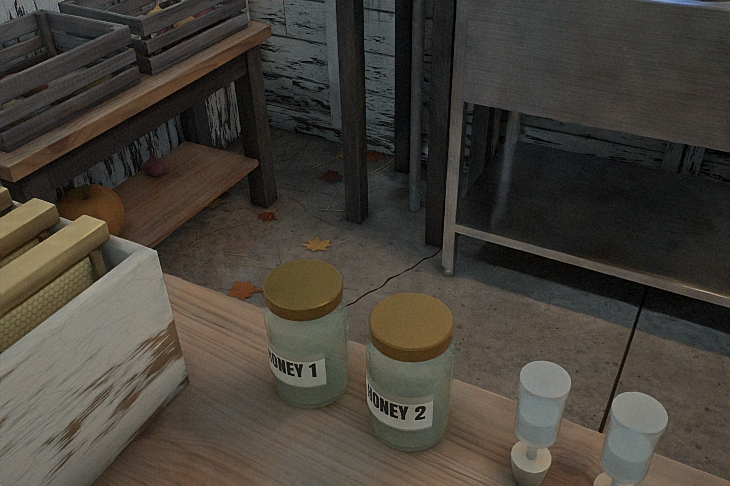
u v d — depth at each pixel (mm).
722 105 1507
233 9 2072
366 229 2382
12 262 569
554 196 2154
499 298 2080
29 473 555
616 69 1571
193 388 712
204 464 638
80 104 1673
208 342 765
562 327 1974
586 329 1966
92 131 1662
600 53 1568
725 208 2079
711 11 1416
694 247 1930
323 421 674
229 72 2120
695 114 1543
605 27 1534
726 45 1442
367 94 2806
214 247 2319
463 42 1727
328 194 2567
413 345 571
